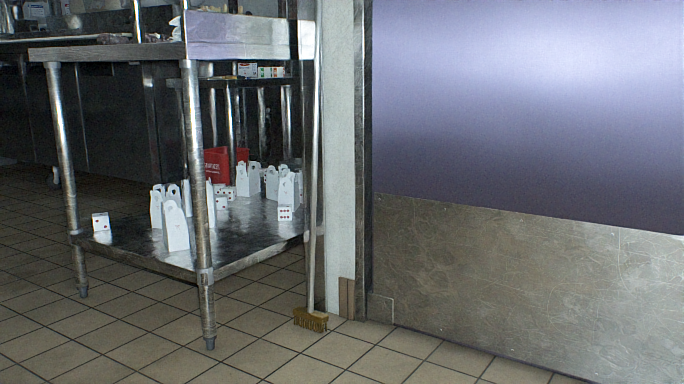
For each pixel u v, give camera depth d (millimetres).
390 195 1583
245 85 2597
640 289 1252
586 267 1310
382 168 1581
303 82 1644
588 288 1318
